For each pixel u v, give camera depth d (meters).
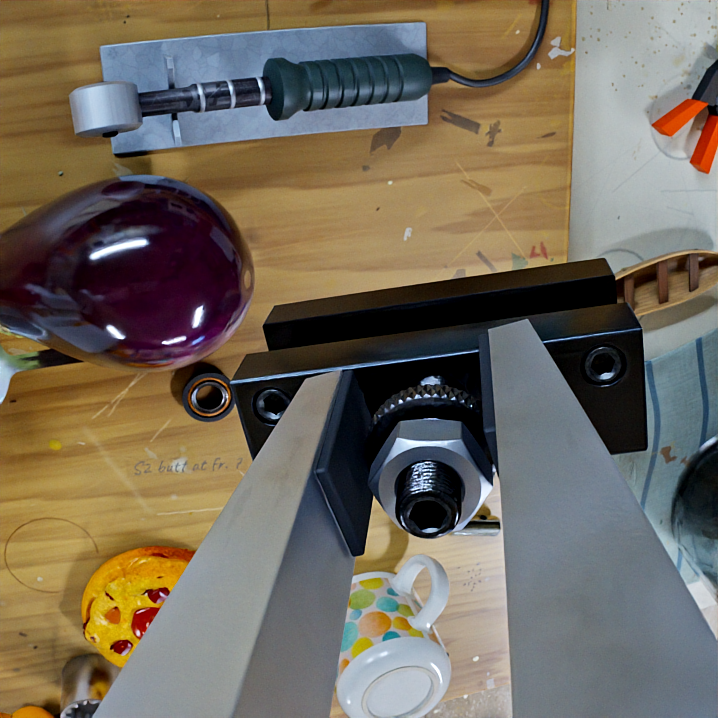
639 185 0.549
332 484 0.115
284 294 0.492
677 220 0.569
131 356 0.371
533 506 0.087
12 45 0.396
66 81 0.411
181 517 0.536
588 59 0.502
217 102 0.394
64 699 0.528
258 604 0.088
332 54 0.439
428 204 0.493
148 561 0.521
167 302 0.355
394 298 0.176
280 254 0.482
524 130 0.490
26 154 0.421
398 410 0.128
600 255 0.563
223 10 0.418
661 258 0.556
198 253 0.359
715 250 0.588
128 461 0.510
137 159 0.438
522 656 0.068
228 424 0.518
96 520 0.521
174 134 0.391
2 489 0.494
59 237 0.358
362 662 0.524
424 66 0.431
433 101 0.468
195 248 0.358
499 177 0.498
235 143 0.449
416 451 0.119
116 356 0.372
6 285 0.378
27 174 0.425
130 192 0.362
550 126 0.493
